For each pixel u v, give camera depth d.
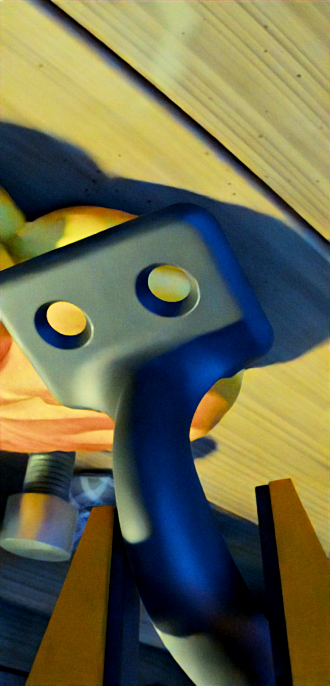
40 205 0.238
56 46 0.185
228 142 0.206
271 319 0.274
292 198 0.221
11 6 0.175
